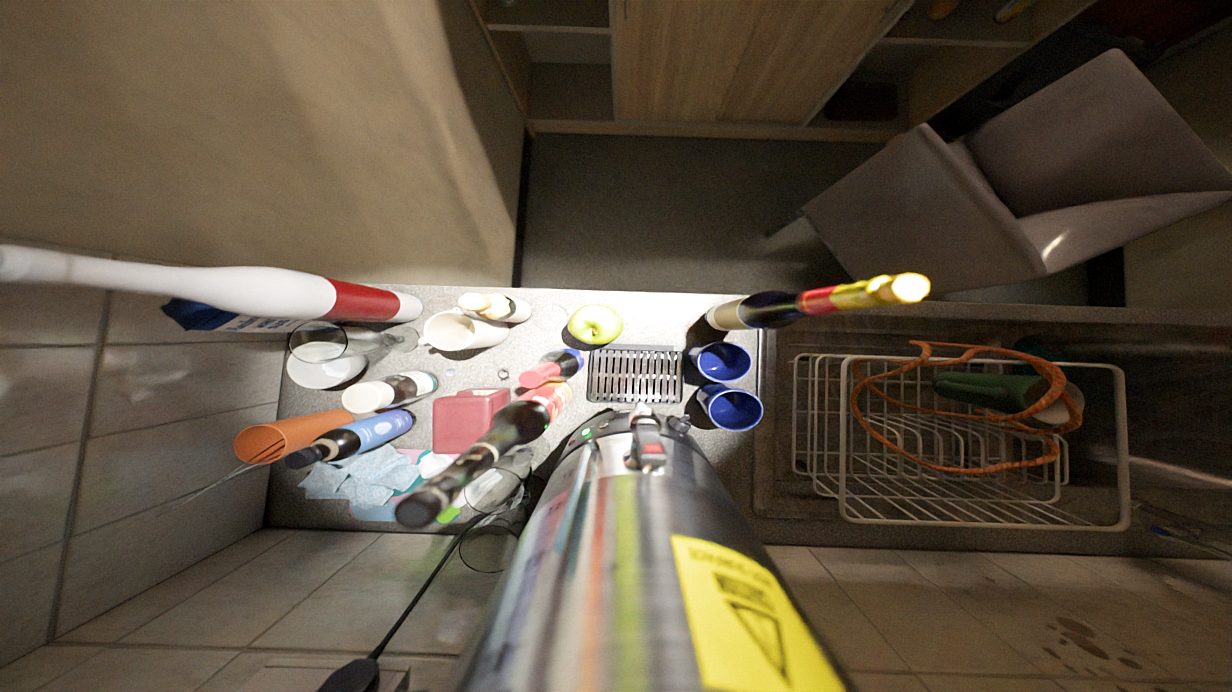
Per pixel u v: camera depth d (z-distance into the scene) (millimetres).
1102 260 1314
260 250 394
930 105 1190
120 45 279
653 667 92
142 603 297
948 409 426
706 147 1392
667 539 150
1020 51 918
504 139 1107
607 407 422
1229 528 360
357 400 325
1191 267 1108
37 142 243
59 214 254
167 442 319
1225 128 1059
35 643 251
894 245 852
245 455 335
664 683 88
